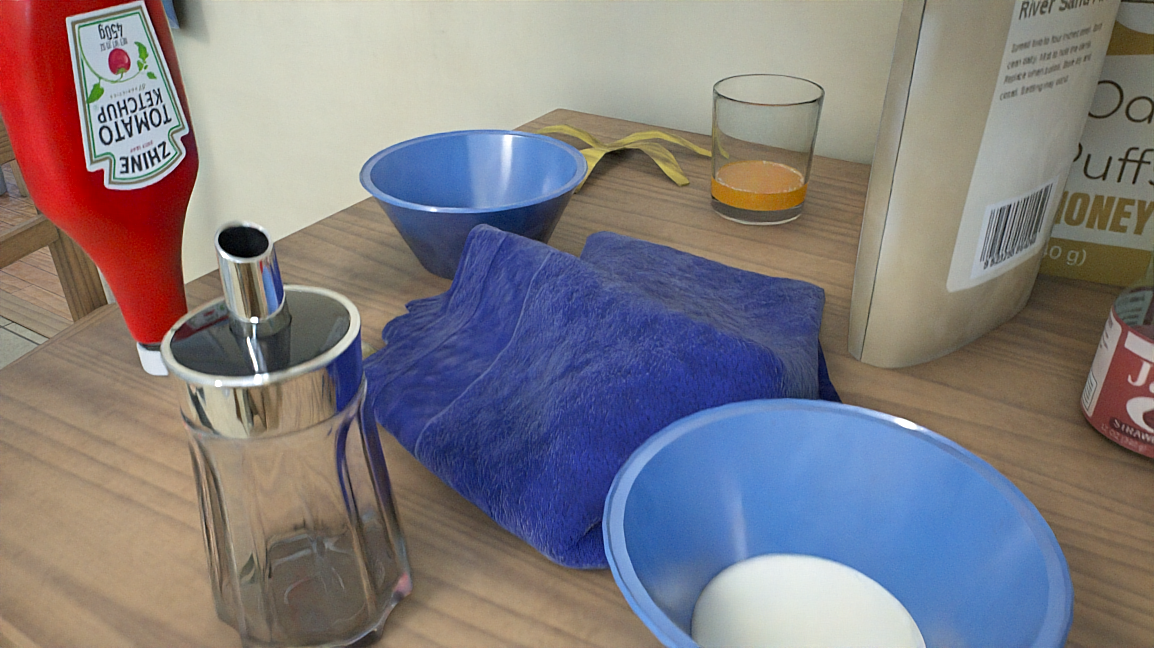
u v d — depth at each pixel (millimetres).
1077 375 499
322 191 1230
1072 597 277
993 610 302
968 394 485
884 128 456
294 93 1175
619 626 352
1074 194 573
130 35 424
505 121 1009
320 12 1088
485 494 390
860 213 692
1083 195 571
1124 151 551
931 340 503
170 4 1144
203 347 292
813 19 781
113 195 435
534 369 432
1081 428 458
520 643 345
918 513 344
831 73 793
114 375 507
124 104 429
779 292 526
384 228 675
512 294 482
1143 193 558
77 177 418
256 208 1327
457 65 1011
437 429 427
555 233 665
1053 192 510
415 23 1017
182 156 467
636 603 276
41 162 415
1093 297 575
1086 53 464
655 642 345
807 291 524
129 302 477
